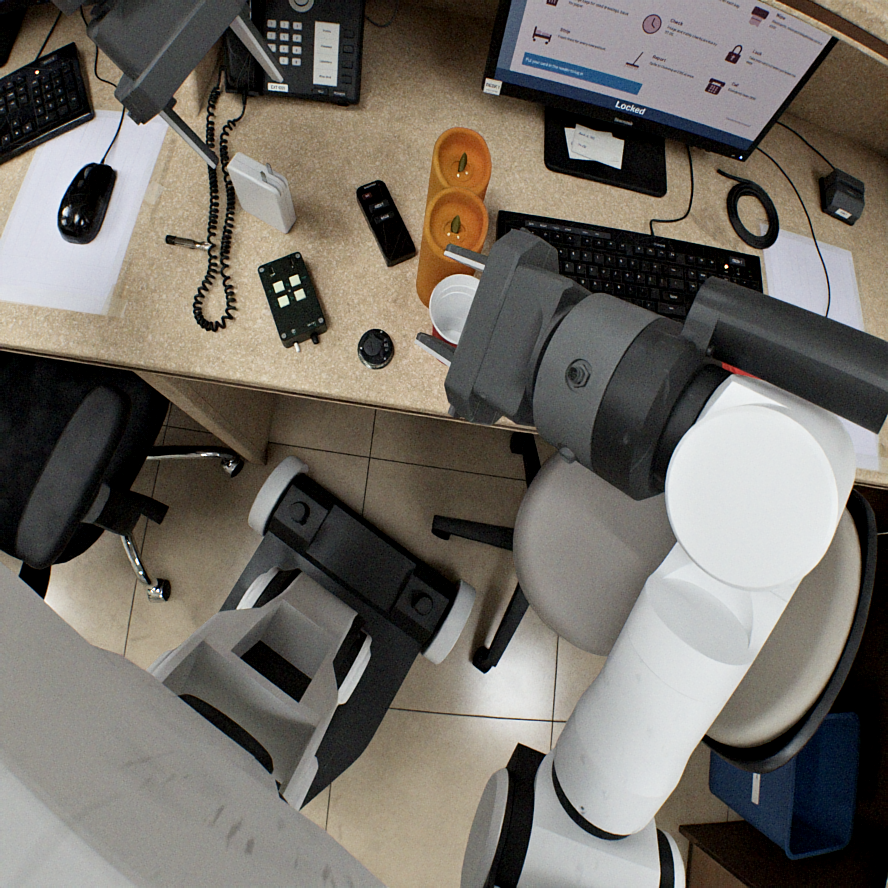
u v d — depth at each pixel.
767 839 1.171
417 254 0.687
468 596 1.186
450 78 0.766
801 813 1.140
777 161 0.831
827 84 0.792
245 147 0.690
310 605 0.657
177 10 0.297
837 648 0.574
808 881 0.938
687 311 0.707
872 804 1.158
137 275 0.627
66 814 0.069
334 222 0.681
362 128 0.722
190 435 1.345
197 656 0.458
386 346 0.635
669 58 0.606
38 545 0.610
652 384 0.224
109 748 0.105
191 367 0.611
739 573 0.179
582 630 0.843
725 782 1.239
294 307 0.620
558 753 0.293
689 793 1.304
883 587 1.289
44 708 0.096
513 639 1.341
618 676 0.257
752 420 0.174
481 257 0.337
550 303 0.285
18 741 0.076
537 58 0.635
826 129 0.881
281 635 0.611
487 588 1.362
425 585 1.137
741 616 0.253
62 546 0.626
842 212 0.802
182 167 0.671
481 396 0.318
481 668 1.271
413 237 0.692
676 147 0.799
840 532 0.637
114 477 0.849
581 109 0.697
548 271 0.296
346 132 0.717
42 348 0.591
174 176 0.666
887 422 0.740
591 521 0.877
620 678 0.255
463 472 1.425
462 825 1.217
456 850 1.201
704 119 0.678
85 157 0.655
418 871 1.177
